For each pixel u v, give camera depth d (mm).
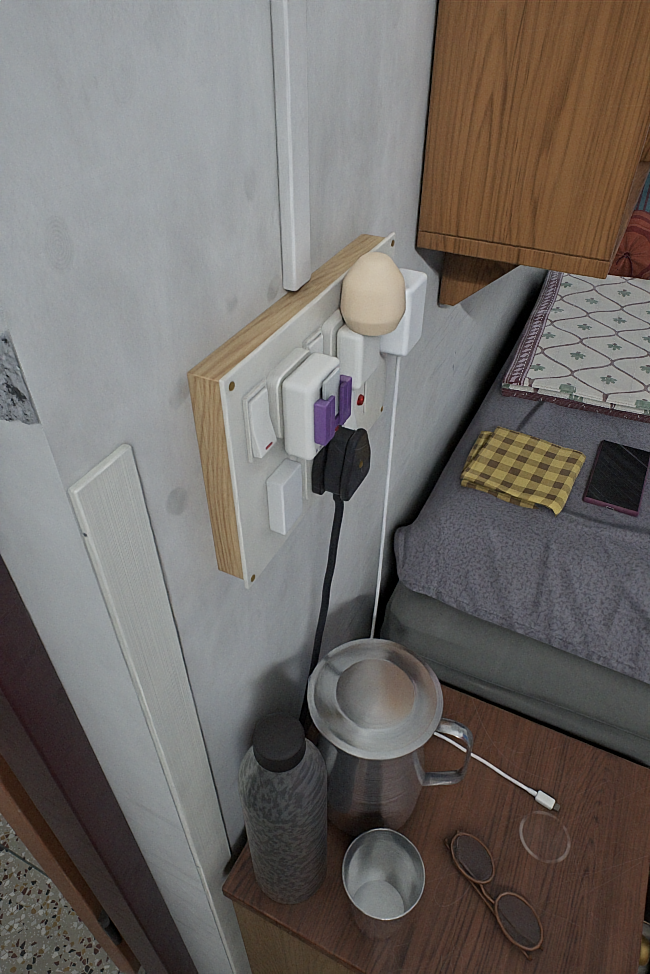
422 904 668
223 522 465
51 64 252
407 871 639
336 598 833
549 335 1227
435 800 748
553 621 831
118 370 337
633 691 806
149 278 338
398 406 835
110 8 268
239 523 450
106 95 279
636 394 1069
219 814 653
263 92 380
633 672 795
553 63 549
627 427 1056
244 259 413
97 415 332
